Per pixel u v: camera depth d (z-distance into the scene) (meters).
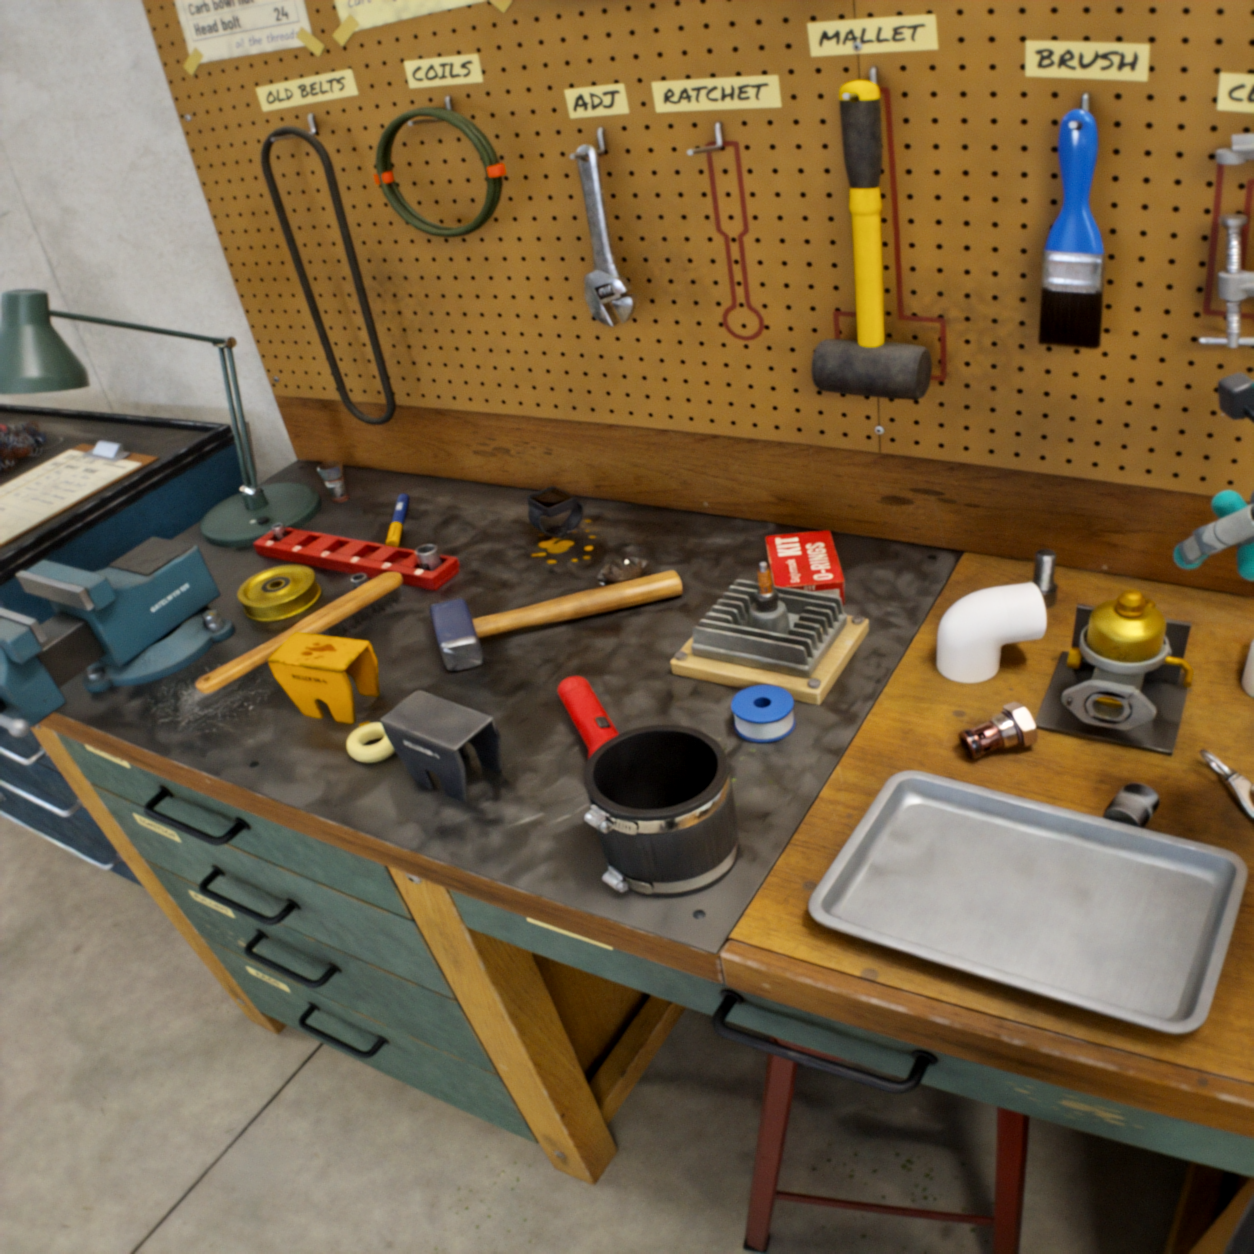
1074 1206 1.311
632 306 1.087
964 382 1.017
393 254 1.247
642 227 1.071
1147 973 0.686
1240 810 0.799
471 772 0.967
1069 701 0.874
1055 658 0.995
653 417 1.226
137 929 1.973
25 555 1.360
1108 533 1.067
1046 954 0.715
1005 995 0.696
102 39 1.295
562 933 0.916
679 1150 1.479
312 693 1.038
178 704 1.114
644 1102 1.556
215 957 1.577
